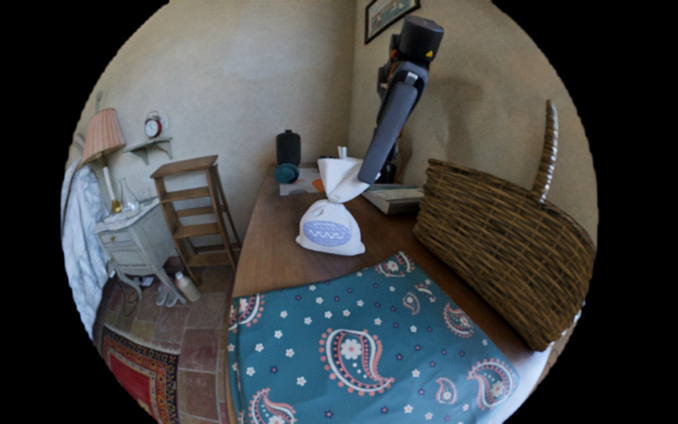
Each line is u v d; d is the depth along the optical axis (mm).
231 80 542
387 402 51
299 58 589
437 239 173
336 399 56
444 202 157
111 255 337
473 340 73
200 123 592
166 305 599
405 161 511
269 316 106
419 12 195
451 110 293
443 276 153
